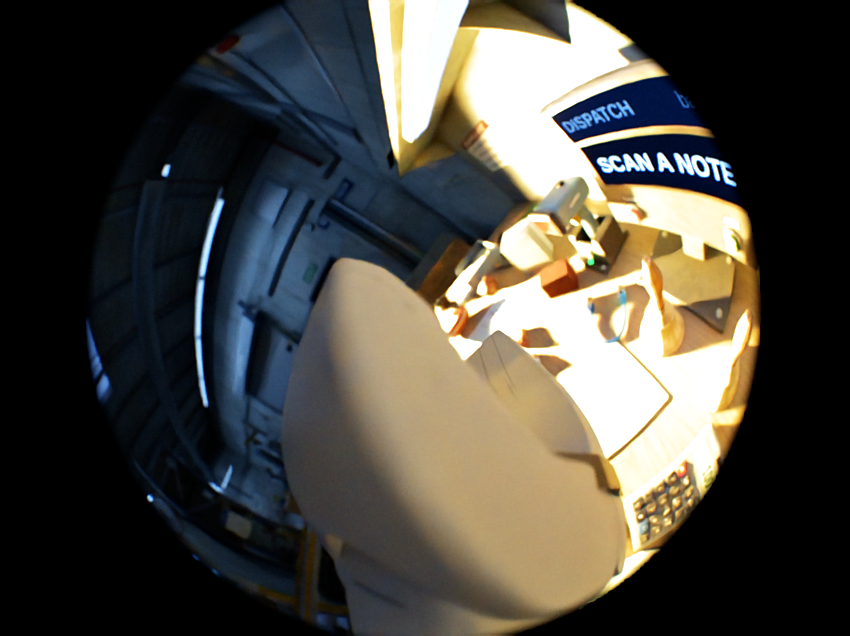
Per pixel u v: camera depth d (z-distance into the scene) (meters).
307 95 0.728
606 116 0.092
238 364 3.989
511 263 0.628
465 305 0.791
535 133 0.354
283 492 6.989
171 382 2.761
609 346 0.250
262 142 2.569
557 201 0.269
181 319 3.069
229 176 2.558
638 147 0.089
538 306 0.456
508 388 0.082
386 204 3.469
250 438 4.760
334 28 0.149
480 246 0.869
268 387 4.759
